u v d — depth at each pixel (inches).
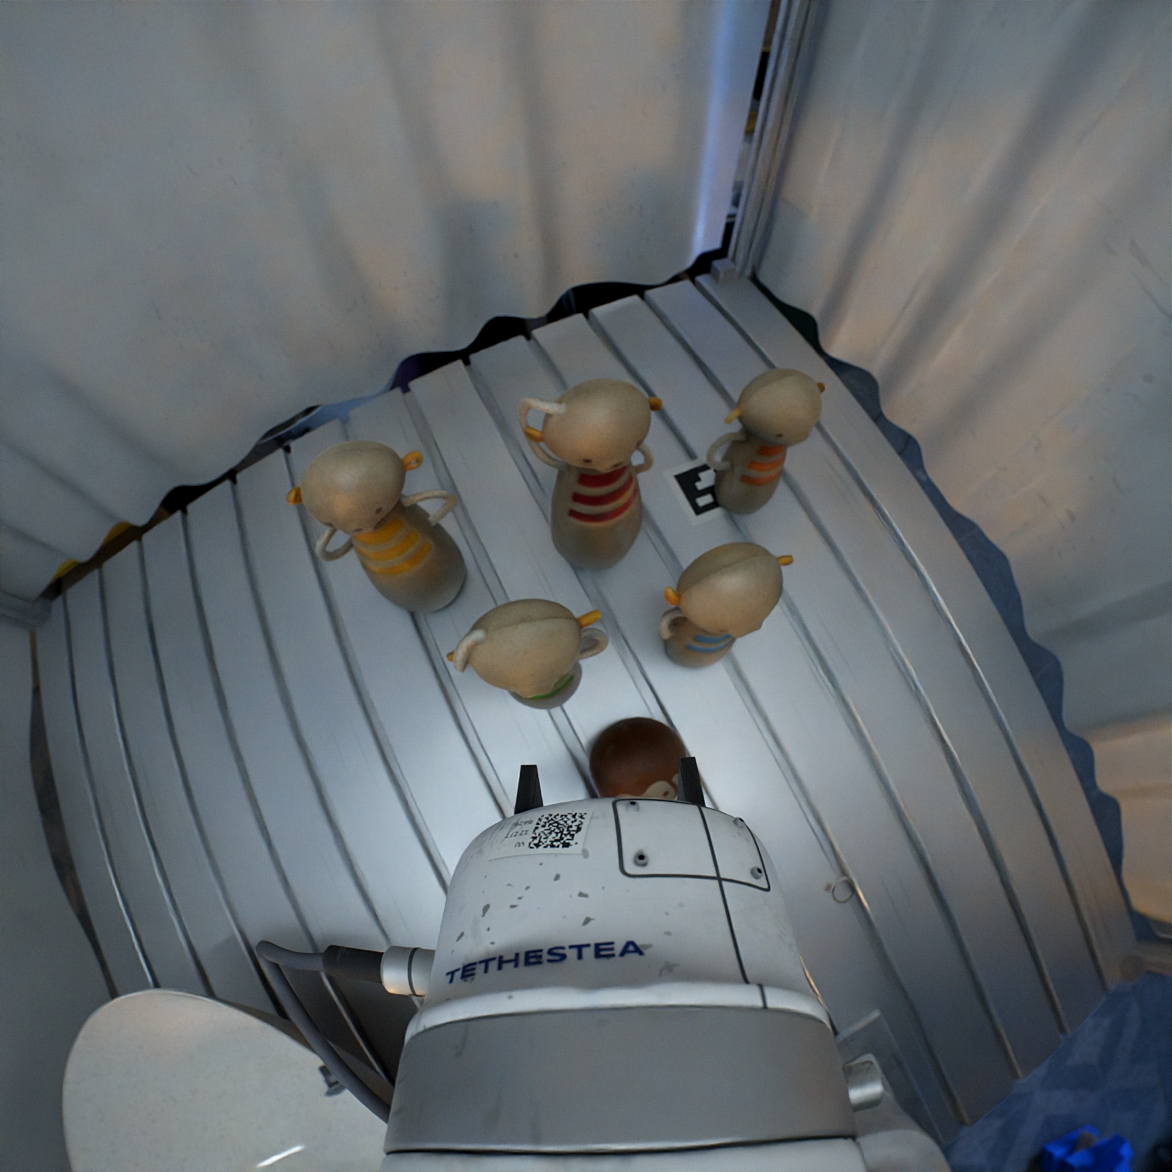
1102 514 11.42
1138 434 9.26
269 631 16.03
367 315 15.68
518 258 16.29
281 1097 10.51
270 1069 10.70
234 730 14.58
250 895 13.00
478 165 12.72
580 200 15.87
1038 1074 32.23
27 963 9.17
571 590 15.87
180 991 7.79
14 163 5.69
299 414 33.53
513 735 14.63
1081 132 6.28
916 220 12.08
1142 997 33.30
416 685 15.05
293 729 14.73
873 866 13.25
